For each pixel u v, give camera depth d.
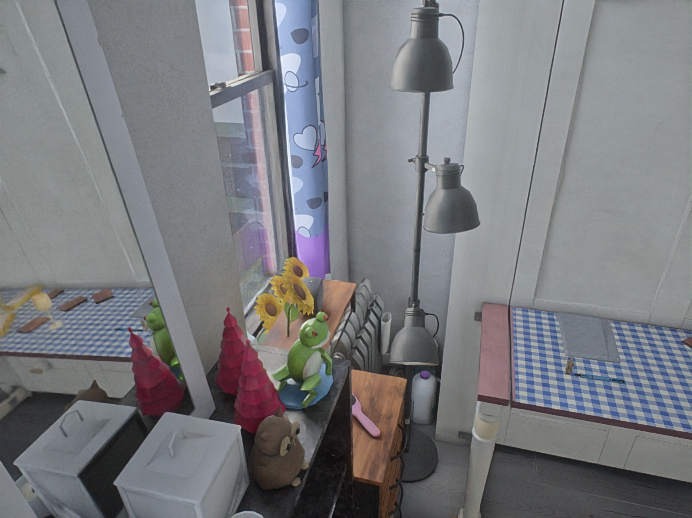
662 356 1.455
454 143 1.898
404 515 1.832
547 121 1.381
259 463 0.745
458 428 2.063
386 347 2.029
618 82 1.294
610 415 1.263
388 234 2.174
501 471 1.987
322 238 1.851
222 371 0.918
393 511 1.568
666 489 1.901
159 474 0.647
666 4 1.186
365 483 1.310
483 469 1.529
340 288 1.457
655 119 1.312
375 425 1.429
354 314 1.846
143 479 0.641
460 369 1.905
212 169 1.032
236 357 0.905
